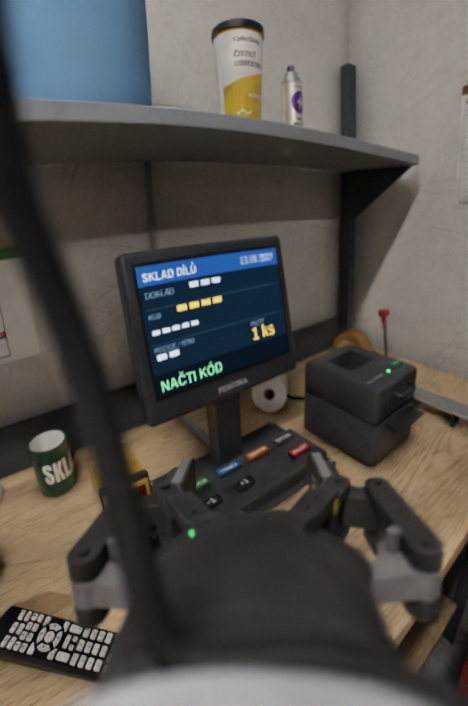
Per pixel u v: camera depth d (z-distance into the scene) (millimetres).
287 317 703
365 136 1103
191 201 851
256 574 64
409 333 1134
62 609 422
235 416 679
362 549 495
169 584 68
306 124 1022
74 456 747
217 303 604
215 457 689
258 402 888
